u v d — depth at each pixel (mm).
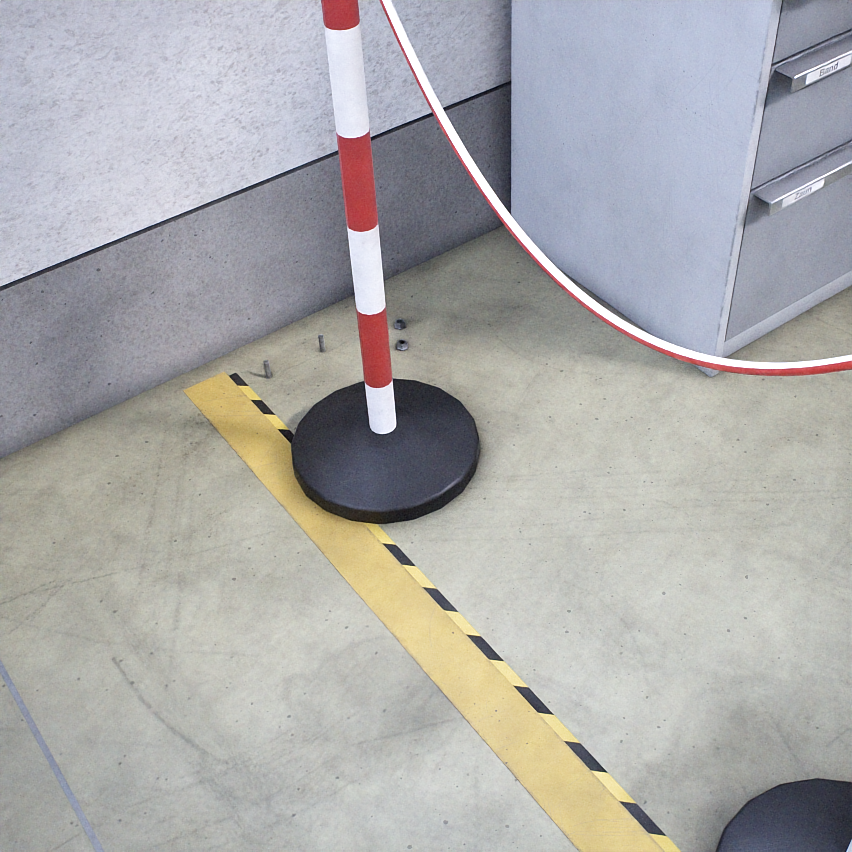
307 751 1492
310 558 1721
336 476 1780
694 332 1943
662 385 1954
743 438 1856
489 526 1749
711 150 1720
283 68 1806
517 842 1392
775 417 1887
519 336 2062
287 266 2035
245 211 1916
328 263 2089
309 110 1879
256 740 1507
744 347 2013
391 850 1392
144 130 1724
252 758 1489
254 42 1751
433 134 2065
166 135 1751
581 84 1902
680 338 1982
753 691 1525
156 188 1792
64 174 1688
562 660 1573
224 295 1988
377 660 1587
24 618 1666
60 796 1463
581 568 1684
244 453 1883
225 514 1791
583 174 2004
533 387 1965
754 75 1587
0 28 1519
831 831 1325
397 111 1988
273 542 1746
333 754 1487
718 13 1592
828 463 1809
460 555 1712
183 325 1972
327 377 2007
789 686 1528
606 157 1932
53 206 1706
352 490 1762
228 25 1710
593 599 1643
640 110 1811
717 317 1877
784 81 1622
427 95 1272
